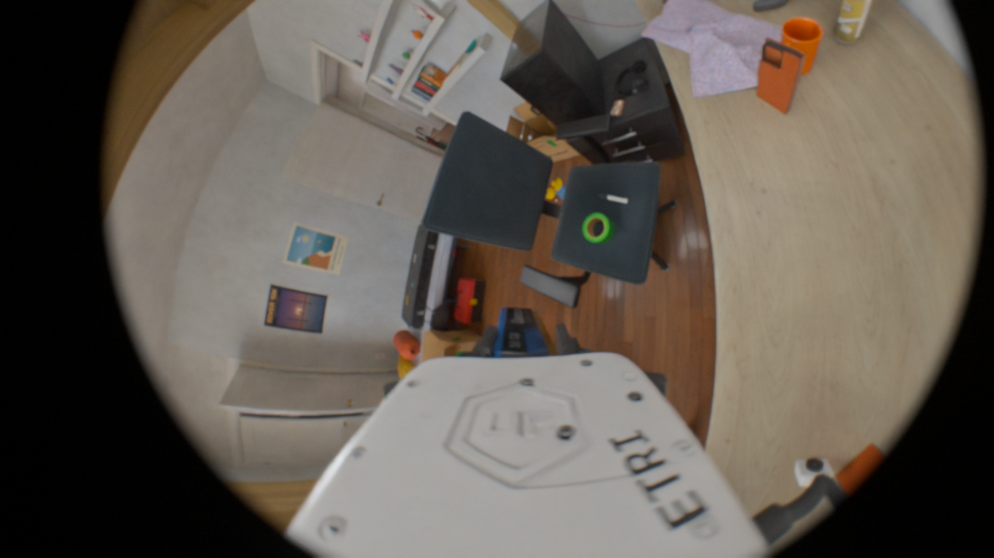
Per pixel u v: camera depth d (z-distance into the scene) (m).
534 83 0.733
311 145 1.538
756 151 0.322
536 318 0.202
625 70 0.909
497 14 0.933
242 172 1.048
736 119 0.366
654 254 0.927
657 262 0.908
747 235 0.293
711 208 0.355
